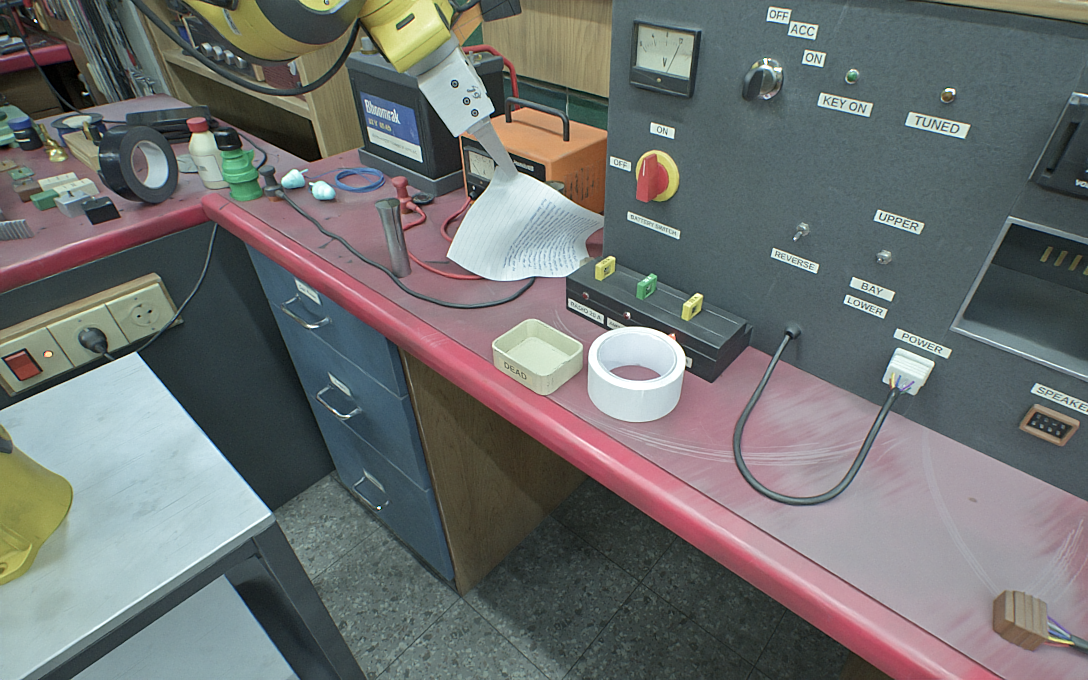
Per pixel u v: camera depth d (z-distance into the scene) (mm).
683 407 601
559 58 1113
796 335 621
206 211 965
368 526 1461
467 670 1202
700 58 548
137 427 735
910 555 473
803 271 588
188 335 1135
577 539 1446
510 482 1267
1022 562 470
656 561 1403
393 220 726
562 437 573
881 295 547
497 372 637
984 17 401
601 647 1243
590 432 571
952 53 423
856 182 512
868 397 611
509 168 726
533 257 806
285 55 556
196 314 1130
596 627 1277
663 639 1259
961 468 545
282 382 1347
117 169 963
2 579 567
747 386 627
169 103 1494
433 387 936
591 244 859
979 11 401
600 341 608
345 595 1321
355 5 516
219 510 643
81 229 971
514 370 616
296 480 1504
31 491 602
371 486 1290
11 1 2021
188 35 1385
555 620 1287
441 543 1173
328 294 793
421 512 1136
